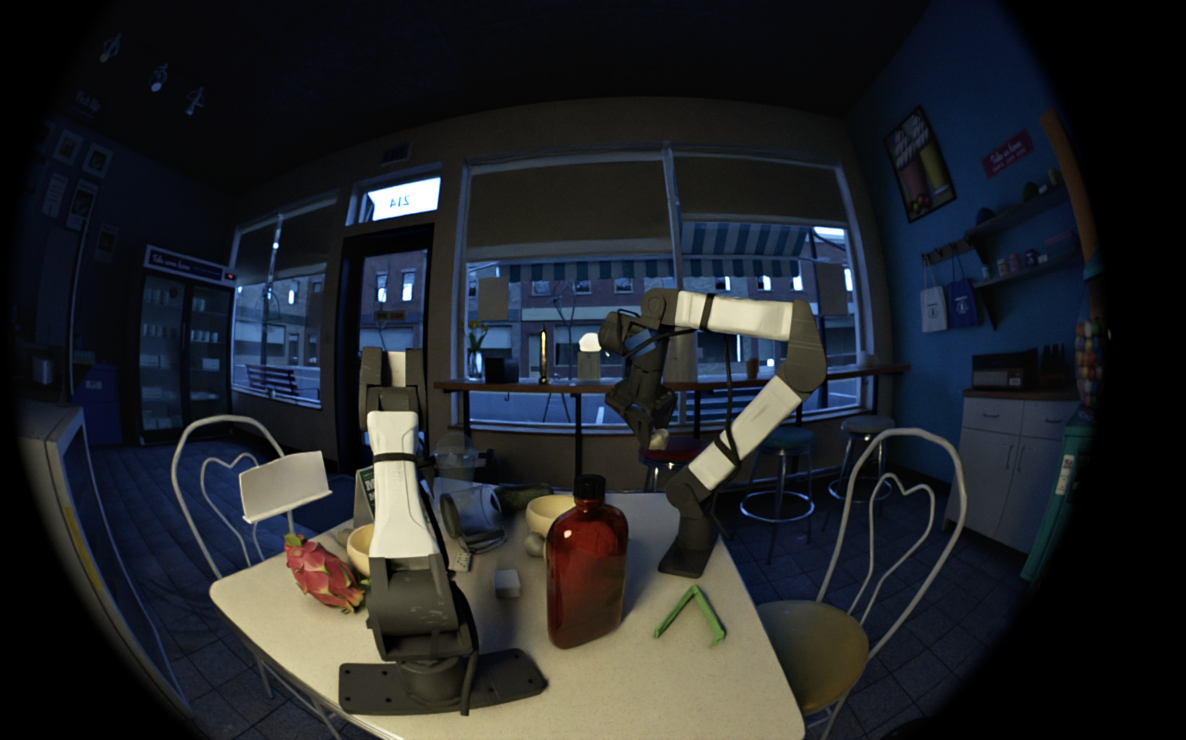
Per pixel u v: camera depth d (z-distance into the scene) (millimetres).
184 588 475
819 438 1935
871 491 1549
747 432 435
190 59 963
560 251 2472
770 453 1370
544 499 616
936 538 710
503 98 2495
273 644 159
